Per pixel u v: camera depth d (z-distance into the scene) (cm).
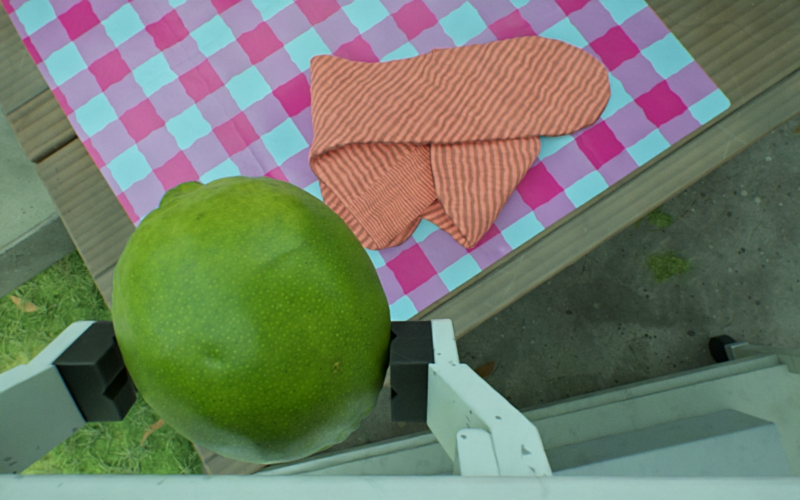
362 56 31.9
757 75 29.7
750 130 29.3
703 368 80.9
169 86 32.7
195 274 7.5
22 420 8.7
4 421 8.4
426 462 79.5
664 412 77.5
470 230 27.5
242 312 7.4
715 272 100.8
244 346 7.4
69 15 34.3
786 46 29.8
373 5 32.4
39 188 88.1
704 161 29.2
